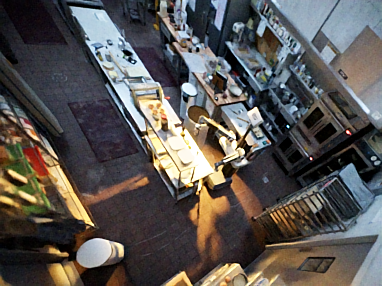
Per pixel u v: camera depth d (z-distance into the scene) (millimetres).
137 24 4340
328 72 1156
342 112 2738
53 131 2425
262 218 3160
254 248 3223
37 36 3176
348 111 2830
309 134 3273
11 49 2772
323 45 3191
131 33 4141
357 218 2074
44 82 2920
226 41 4073
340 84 1135
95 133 2914
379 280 1082
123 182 2791
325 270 1595
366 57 2086
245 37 3994
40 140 2044
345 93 1135
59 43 3298
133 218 2648
